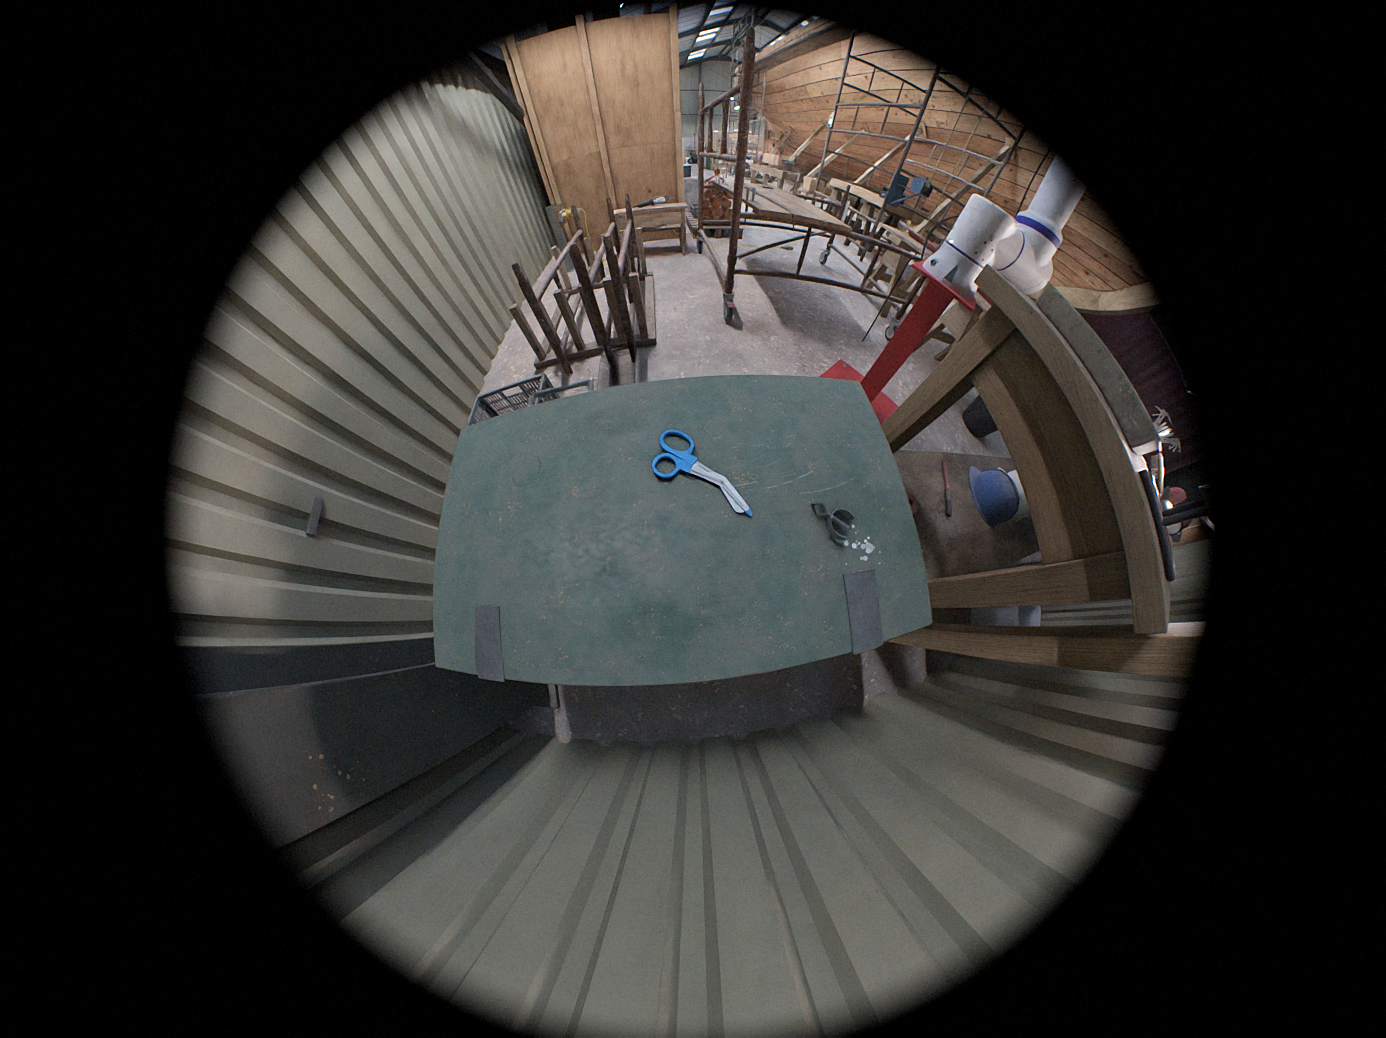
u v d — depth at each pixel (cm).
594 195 108.5
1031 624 52.9
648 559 34.8
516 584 34.1
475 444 41.0
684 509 36.4
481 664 30.7
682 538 35.4
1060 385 11.2
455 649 31.4
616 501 37.0
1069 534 15.0
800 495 36.7
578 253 56.4
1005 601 27.0
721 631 32.3
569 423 40.9
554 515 36.7
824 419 40.2
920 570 33.2
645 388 42.3
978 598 33.6
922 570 33.2
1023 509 59.4
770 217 63.4
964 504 68.3
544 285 74.5
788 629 32.1
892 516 35.6
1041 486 19.6
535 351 105.2
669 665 31.3
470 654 31.3
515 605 33.4
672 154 82.2
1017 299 12.0
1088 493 11.4
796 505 36.3
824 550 34.6
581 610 33.2
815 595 33.1
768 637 31.9
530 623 32.7
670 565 34.6
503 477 38.7
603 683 30.7
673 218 117.1
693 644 31.9
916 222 201.2
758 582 33.7
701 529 35.7
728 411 40.6
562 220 105.8
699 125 48.6
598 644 32.0
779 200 69.2
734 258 84.8
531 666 31.1
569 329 98.3
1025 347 15.8
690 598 33.4
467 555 35.4
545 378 89.8
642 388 42.3
